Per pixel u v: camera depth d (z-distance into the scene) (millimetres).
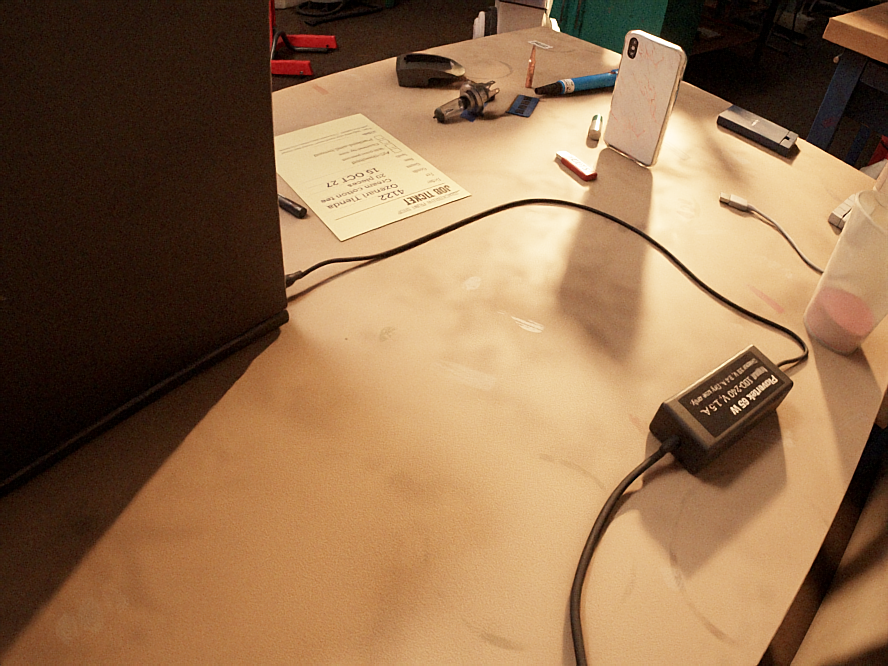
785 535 316
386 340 406
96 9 177
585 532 315
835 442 368
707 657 264
